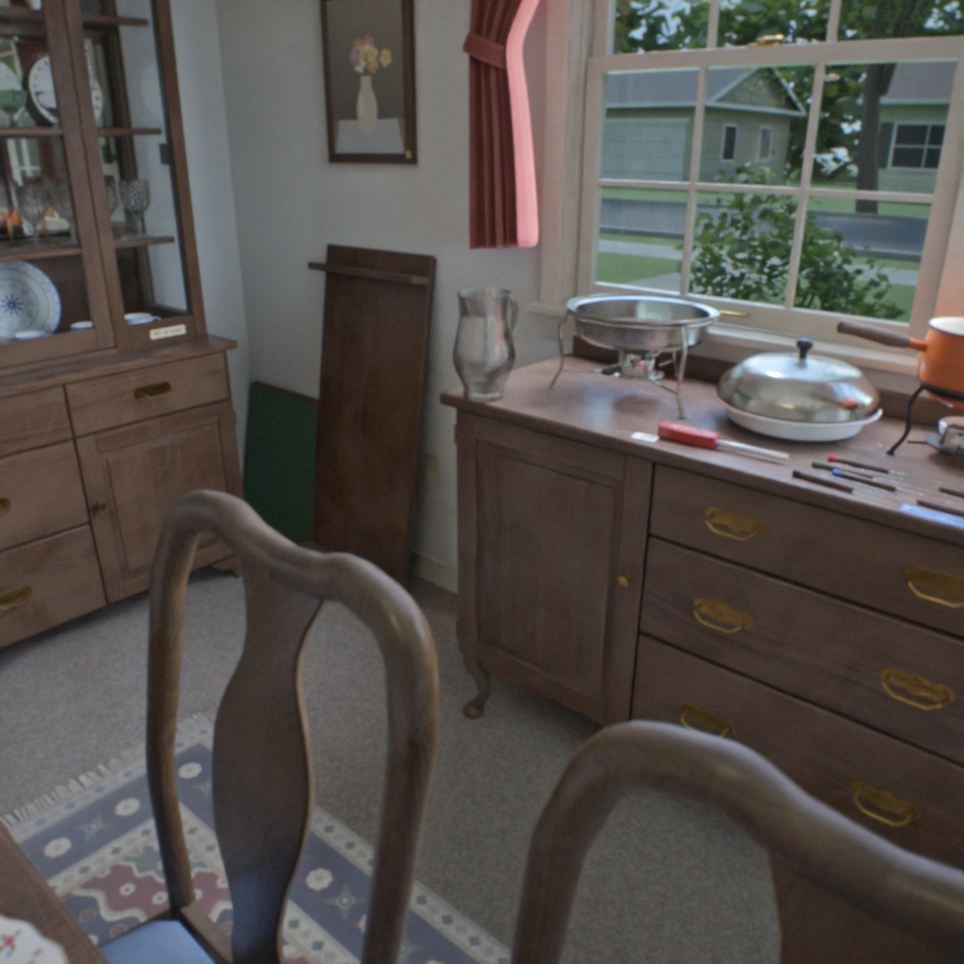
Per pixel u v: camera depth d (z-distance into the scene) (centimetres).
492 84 185.1
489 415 164.9
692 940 147.6
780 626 137.5
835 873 43.2
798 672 137.7
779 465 133.8
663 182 183.3
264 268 282.6
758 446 142.2
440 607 256.3
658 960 143.9
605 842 169.4
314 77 238.9
